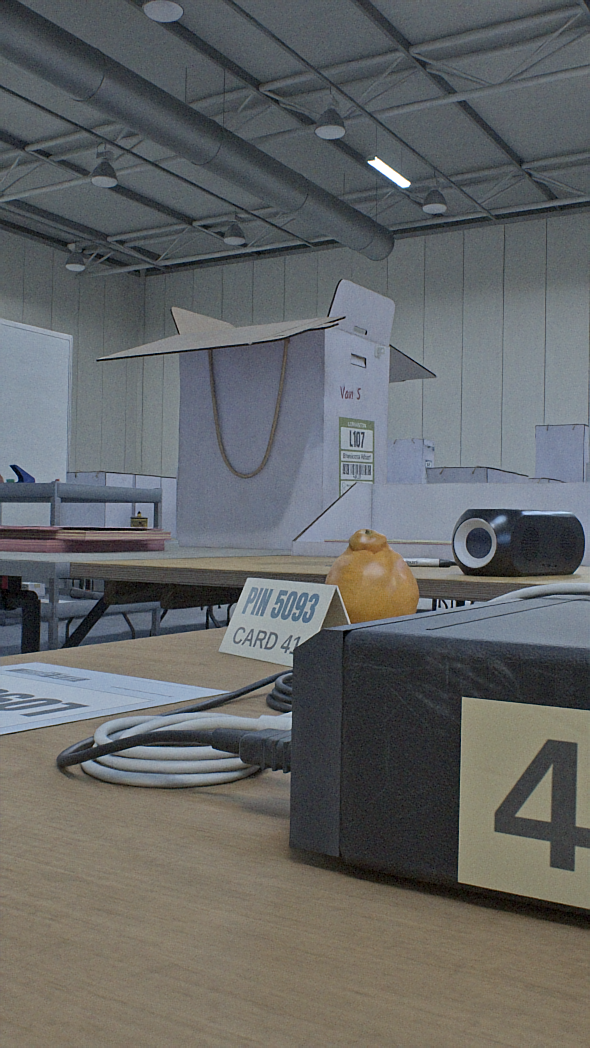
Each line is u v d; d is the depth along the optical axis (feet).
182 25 52.313
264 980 0.574
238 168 57.930
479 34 51.615
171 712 1.345
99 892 0.707
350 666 0.741
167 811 0.913
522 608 0.977
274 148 69.476
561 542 3.170
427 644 0.710
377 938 0.636
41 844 0.810
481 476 16.701
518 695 0.673
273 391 6.037
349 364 6.092
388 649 0.725
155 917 0.664
